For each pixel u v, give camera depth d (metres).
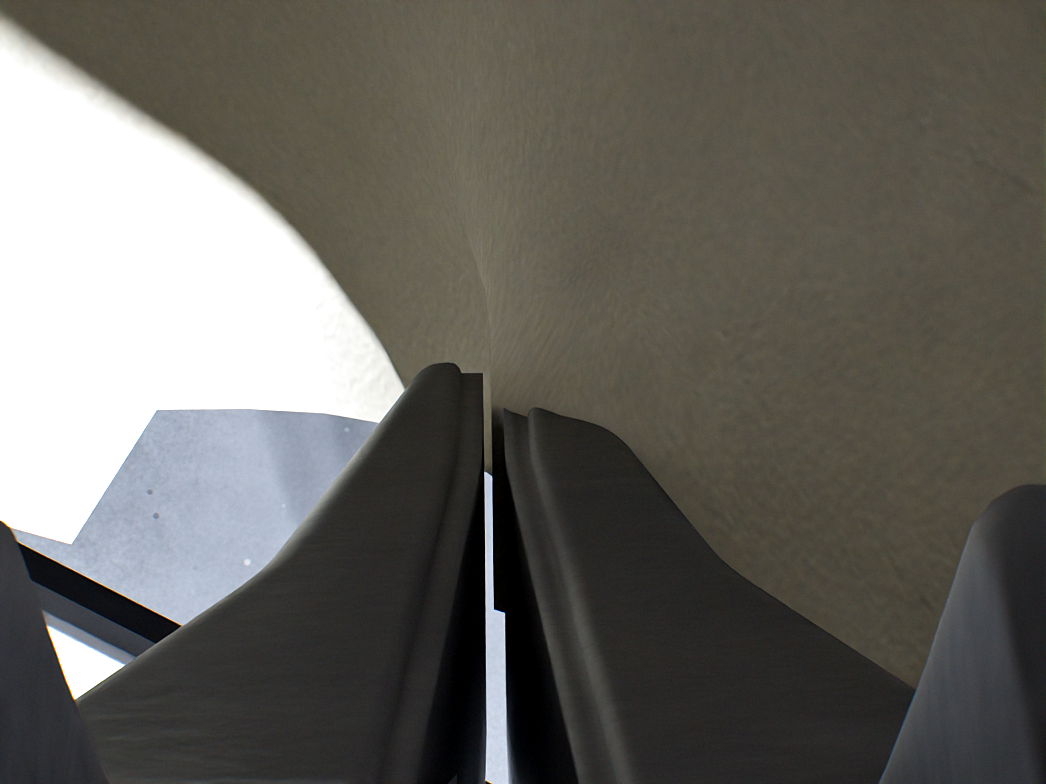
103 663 0.436
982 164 0.109
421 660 0.095
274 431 1.257
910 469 0.115
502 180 0.133
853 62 0.112
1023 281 0.109
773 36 0.115
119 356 0.161
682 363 0.122
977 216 0.110
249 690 0.090
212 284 0.158
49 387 0.163
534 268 0.131
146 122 0.155
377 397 0.155
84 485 0.339
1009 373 0.111
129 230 0.158
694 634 0.096
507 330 0.133
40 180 0.159
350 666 0.093
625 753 0.084
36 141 0.158
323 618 0.098
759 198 0.117
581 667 0.094
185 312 0.159
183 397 0.161
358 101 0.147
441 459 0.120
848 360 0.116
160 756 0.084
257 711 0.088
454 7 0.134
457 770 0.111
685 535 0.108
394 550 0.106
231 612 0.099
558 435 0.124
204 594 1.264
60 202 0.159
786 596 0.119
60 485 0.334
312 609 0.099
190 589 1.264
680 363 0.122
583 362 0.127
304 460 1.258
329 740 0.086
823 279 0.116
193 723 0.087
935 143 0.111
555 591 0.103
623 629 0.096
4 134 0.158
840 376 0.116
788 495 0.119
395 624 0.097
